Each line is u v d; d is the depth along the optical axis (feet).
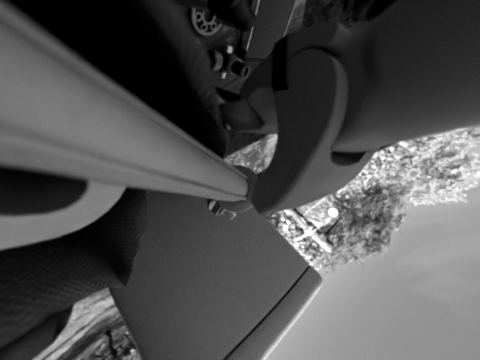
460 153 39.676
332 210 8.254
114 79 0.831
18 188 0.239
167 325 1.824
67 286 0.311
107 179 0.180
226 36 1.095
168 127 0.242
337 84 0.217
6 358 0.236
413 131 0.210
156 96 0.765
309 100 0.262
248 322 2.048
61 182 0.285
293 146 0.303
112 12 0.597
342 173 0.375
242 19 0.454
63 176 0.292
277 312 2.192
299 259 2.758
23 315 0.254
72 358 10.814
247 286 2.348
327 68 0.224
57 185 0.279
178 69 0.478
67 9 0.579
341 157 0.385
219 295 2.198
